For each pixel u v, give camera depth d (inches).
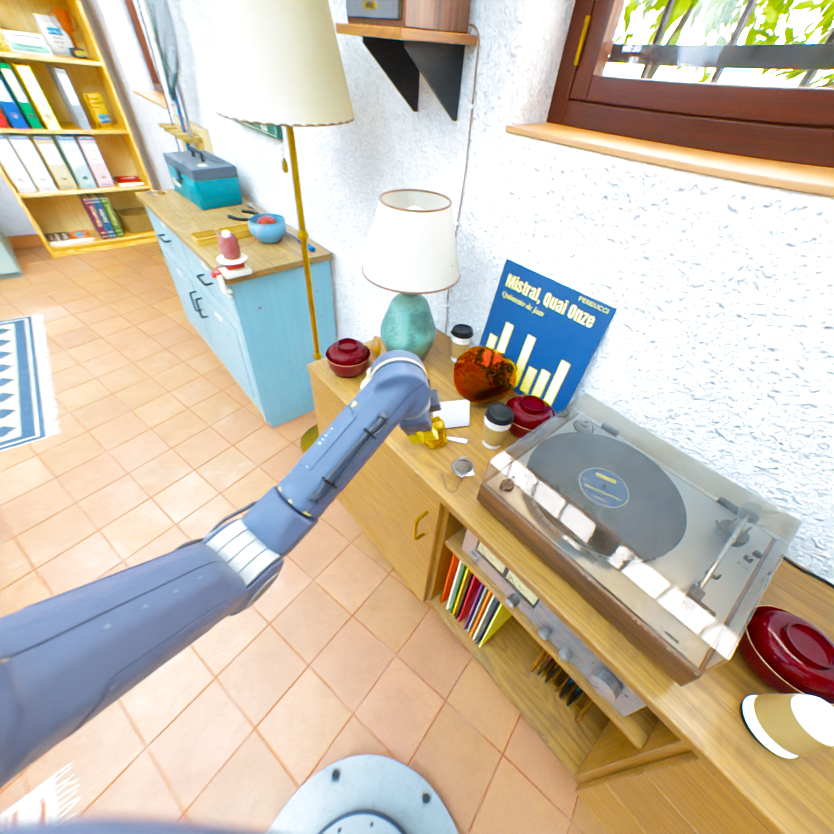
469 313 48.31
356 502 53.03
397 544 47.43
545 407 37.70
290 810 40.04
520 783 43.78
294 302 67.33
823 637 23.70
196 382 89.24
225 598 17.51
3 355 91.74
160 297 115.69
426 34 31.25
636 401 36.33
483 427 37.12
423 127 42.26
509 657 44.81
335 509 67.61
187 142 86.08
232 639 52.17
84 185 125.37
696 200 27.22
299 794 40.83
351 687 49.11
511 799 42.85
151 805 41.31
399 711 47.63
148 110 114.15
